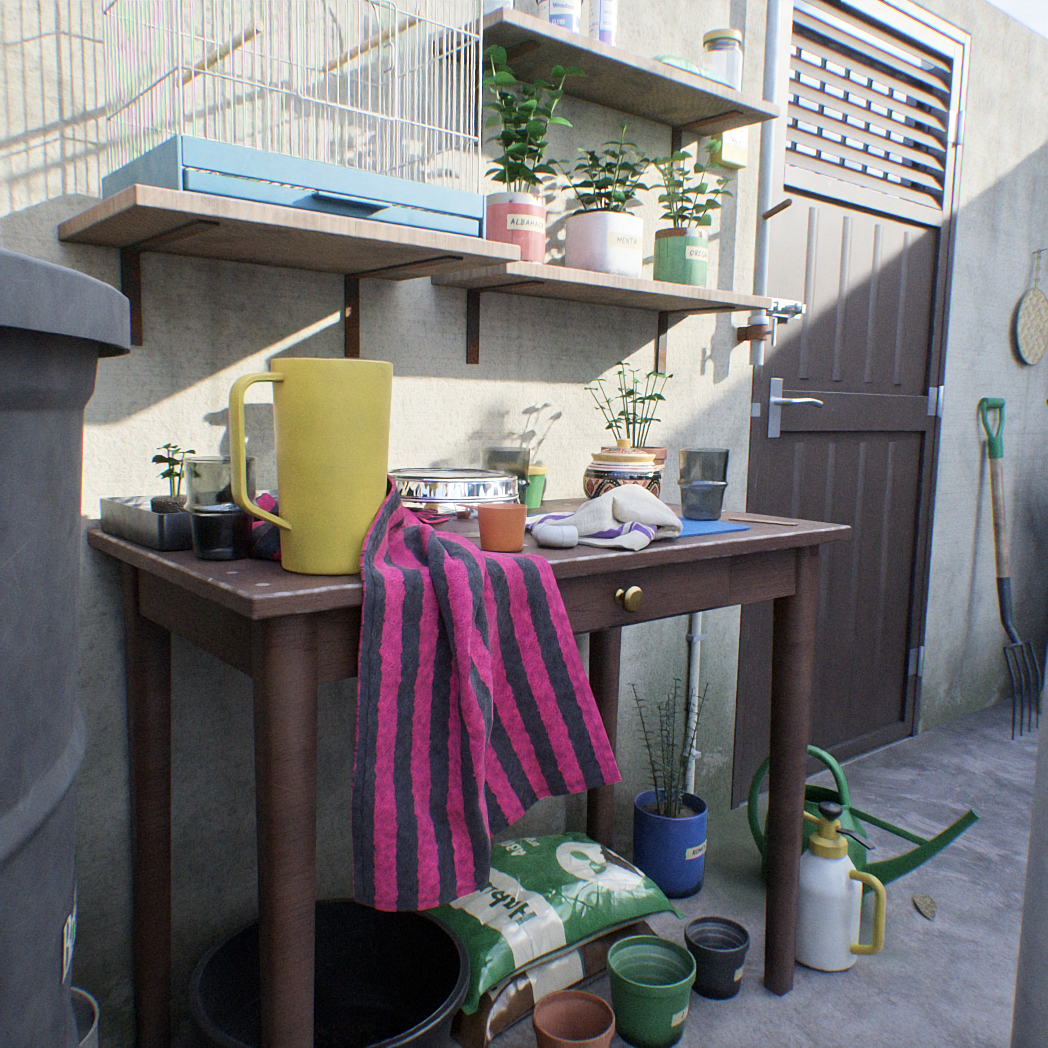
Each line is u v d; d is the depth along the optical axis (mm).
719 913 1838
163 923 1337
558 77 1526
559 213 1755
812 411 2347
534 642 1081
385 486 1005
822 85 2424
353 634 982
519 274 1449
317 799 1564
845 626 2585
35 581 533
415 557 1021
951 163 2641
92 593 1301
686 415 2044
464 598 969
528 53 1529
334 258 1318
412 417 1600
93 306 518
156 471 1338
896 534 2705
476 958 1433
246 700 1464
